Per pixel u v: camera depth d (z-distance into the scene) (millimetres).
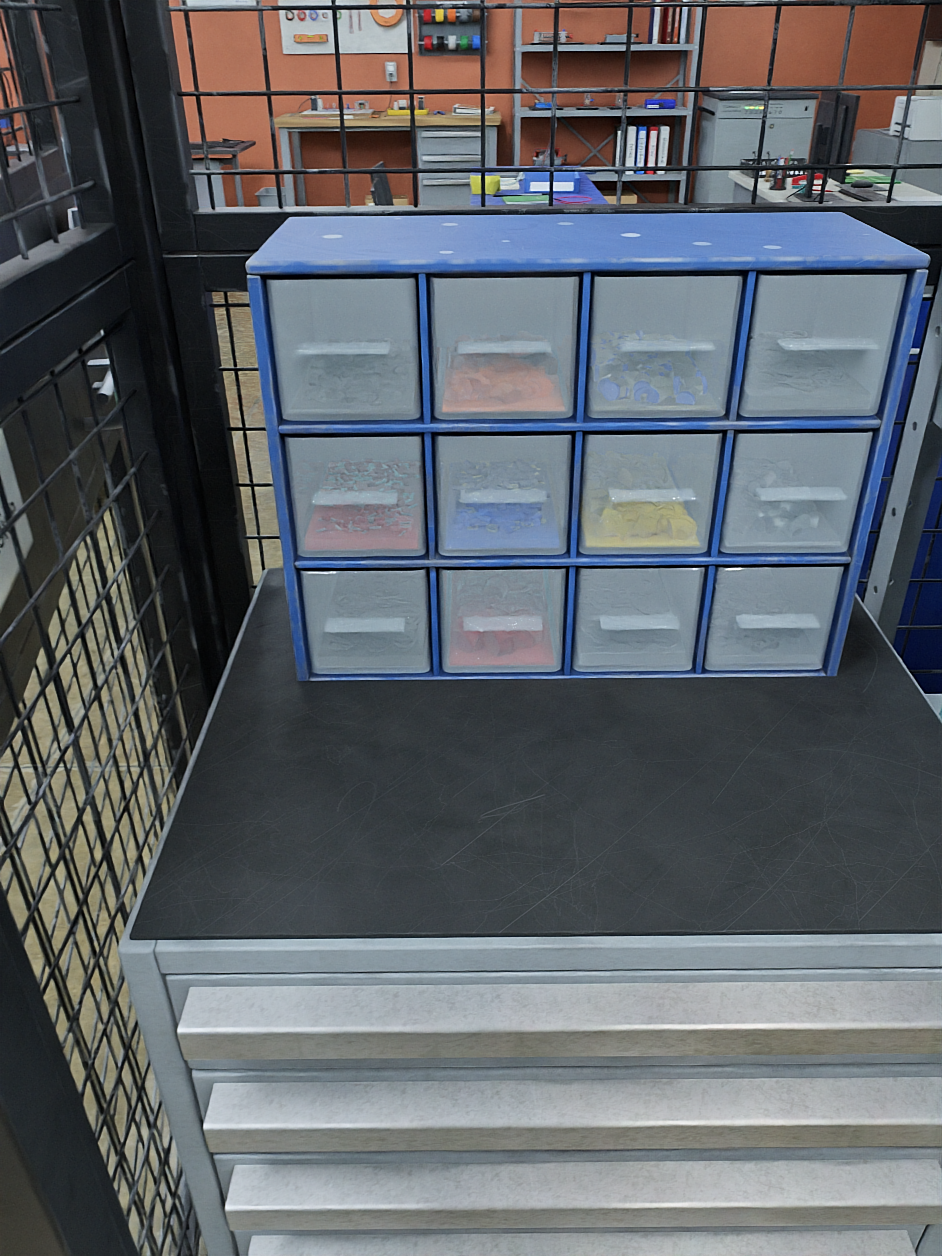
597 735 660
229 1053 515
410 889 543
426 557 671
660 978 527
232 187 7162
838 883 544
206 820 591
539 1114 556
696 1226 662
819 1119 553
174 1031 551
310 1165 619
